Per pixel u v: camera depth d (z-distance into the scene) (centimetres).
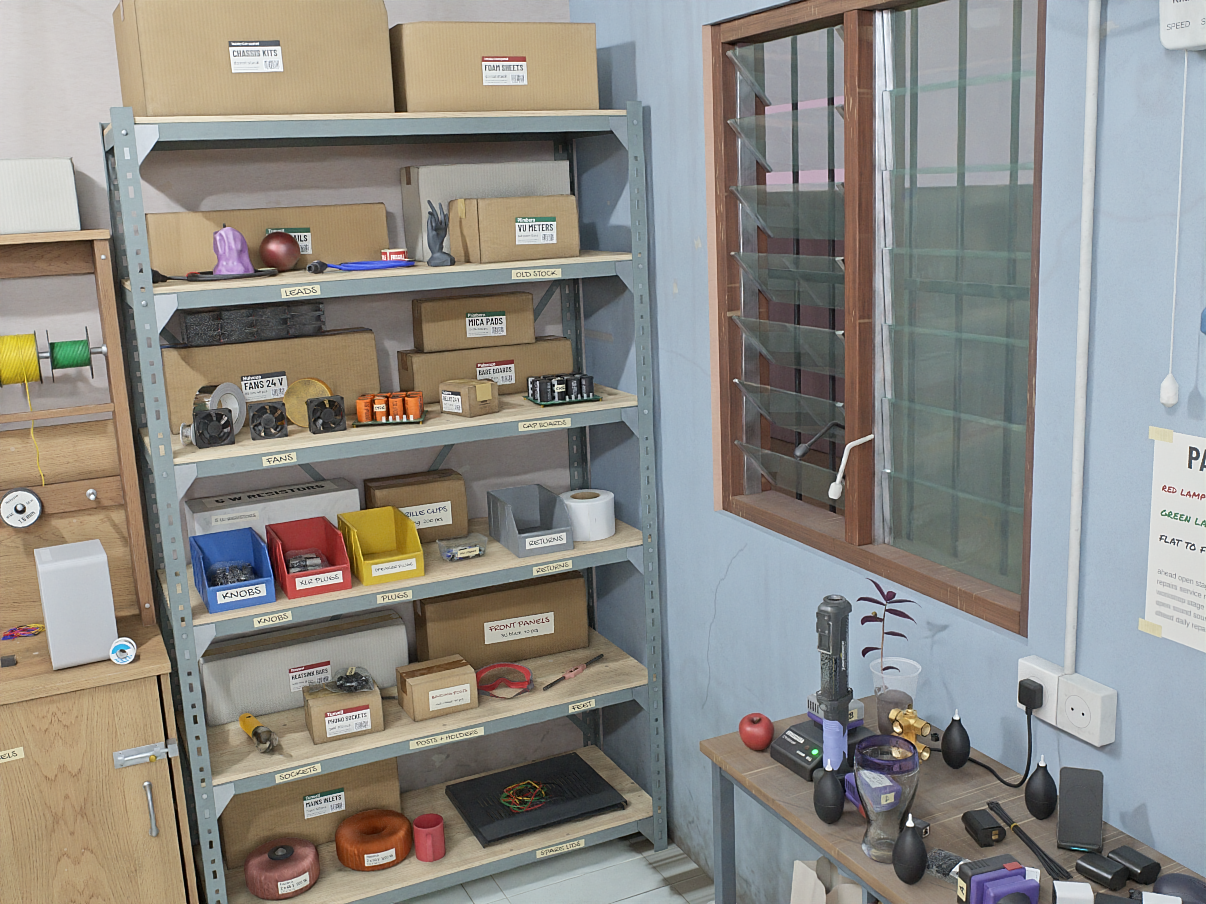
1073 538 188.0
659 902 313.1
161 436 290.0
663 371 311.0
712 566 300.3
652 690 327.3
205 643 272.8
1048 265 188.1
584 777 349.9
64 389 295.1
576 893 318.8
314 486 317.5
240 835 313.6
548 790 343.1
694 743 321.8
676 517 314.8
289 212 297.2
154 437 260.2
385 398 292.7
